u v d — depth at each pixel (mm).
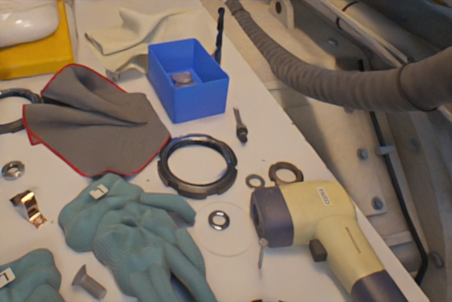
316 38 863
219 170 526
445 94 427
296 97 753
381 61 780
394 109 495
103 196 460
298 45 834
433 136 713
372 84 515
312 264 417
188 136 562
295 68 691
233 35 866
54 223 452
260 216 429
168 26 810
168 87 603
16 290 363
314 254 404
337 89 574
